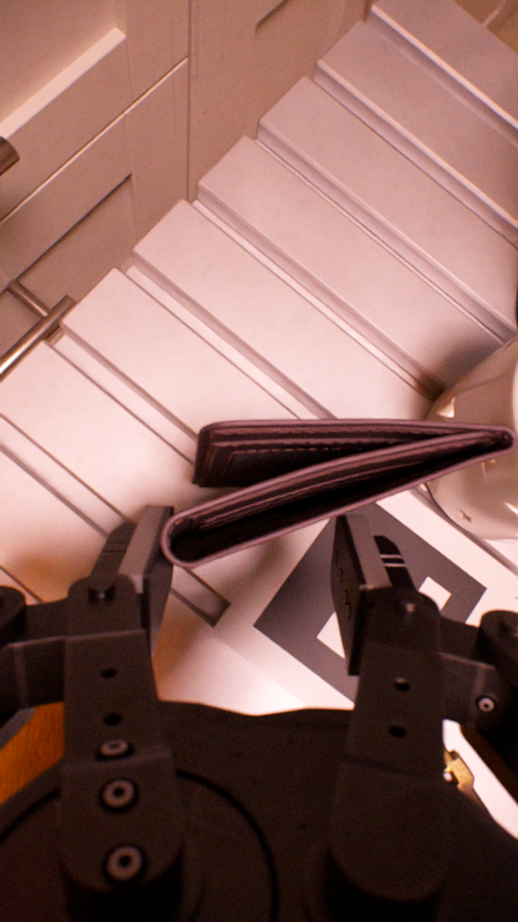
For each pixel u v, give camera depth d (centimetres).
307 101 27.2
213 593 23.3
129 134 41.3
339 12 55.1
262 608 23.3
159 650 22.6
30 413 23.4
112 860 5.8
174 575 24.2
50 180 38.0
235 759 8.1
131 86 37.9
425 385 26.7
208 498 23.7
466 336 26.3
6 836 6.9
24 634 10.9
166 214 25.5
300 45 54.6
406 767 7.4
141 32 35.0
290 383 25.0
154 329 24.6
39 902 6.3
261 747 8.3
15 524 22.6
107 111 37.6
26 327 50.6
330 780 7.9
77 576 22.6
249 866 6.8
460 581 24.4
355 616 12.7
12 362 41.3
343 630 14.0
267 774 7.9
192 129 47.8
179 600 22.9
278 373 25.0
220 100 48.2
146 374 24.2
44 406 23.5
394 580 13.5
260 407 24.6
